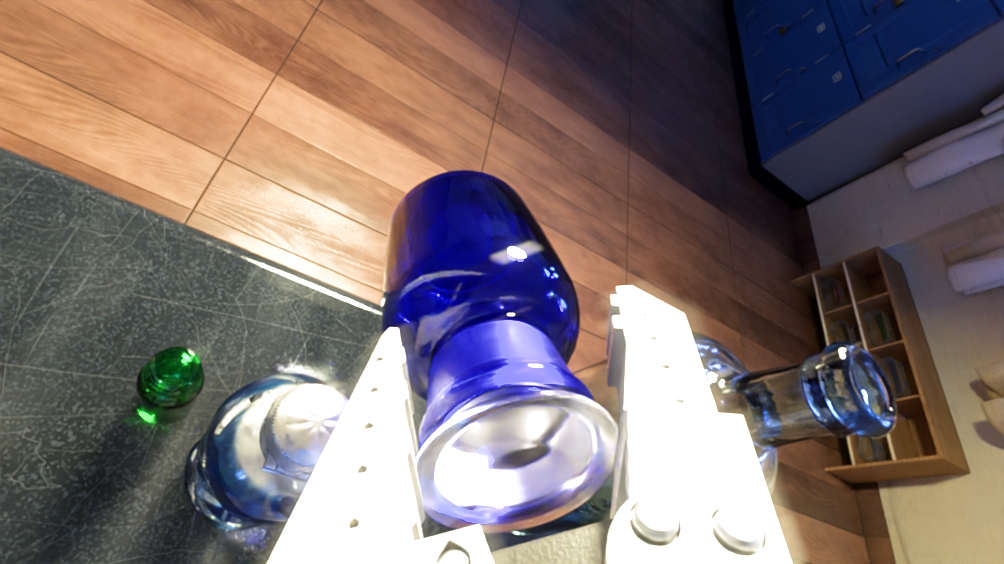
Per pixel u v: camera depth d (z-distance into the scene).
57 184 0.230
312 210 1.205
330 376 0.262
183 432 0.219
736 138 2.722
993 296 1.886
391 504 0.080
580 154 1.885
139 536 0.199
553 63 2.028
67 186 0.232
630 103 2.243
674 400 0.096
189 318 0.238
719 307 1.991
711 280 2.036
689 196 2.204
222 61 1.229
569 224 1.695
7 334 0.201
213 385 0.232
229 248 0.261
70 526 0.189
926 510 1.797
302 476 0.145
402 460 0.087
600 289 1.652
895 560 1.813
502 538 0.279
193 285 0.244
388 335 0.121
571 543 0.071
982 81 2.042
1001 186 1.954
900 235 2.196
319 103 1.336
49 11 1.056
